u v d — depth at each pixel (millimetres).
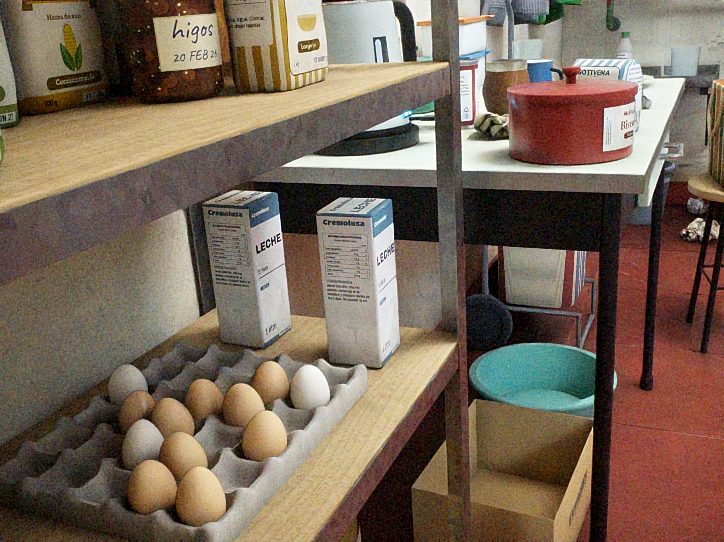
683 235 3072
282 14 666
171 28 636
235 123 516
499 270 2225
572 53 3515
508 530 1291
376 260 879
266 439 710
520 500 1573
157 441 718
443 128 926
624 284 2664
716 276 2056
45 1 635
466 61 1275
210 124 520
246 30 676
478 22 1782
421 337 1000
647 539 1441
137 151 436
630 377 2035
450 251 975
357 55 1104
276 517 667
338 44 1104
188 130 500
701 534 1444
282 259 1013
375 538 1496
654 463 1666
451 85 874
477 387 1799
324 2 1087
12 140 511
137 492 644
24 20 619
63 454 732
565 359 1964
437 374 910
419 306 2013
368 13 1096
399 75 758
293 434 738
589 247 993
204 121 536
